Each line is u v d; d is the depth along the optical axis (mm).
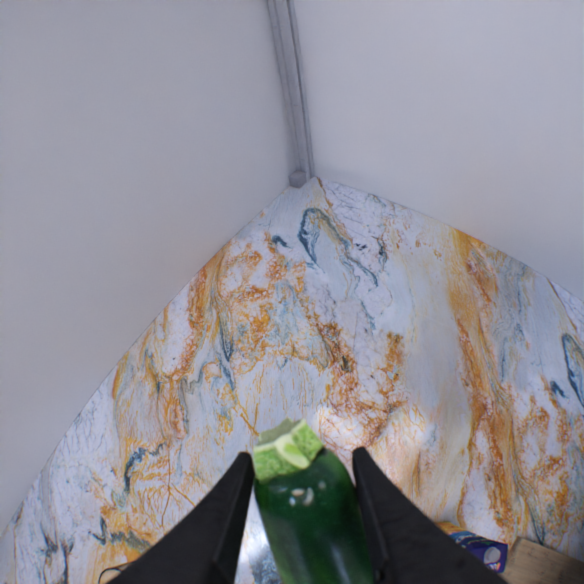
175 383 442
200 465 356
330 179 701
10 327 247
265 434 81
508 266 473
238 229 631
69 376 376
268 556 262
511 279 454
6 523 233
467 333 414
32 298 273
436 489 286
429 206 559
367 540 50
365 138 526
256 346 464
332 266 537
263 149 558
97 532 272
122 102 263
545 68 177
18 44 102
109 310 417
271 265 561
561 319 379
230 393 421
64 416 383
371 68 377
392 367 408
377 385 396
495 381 356
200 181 466
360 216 608
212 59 328
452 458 307
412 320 447
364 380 404
